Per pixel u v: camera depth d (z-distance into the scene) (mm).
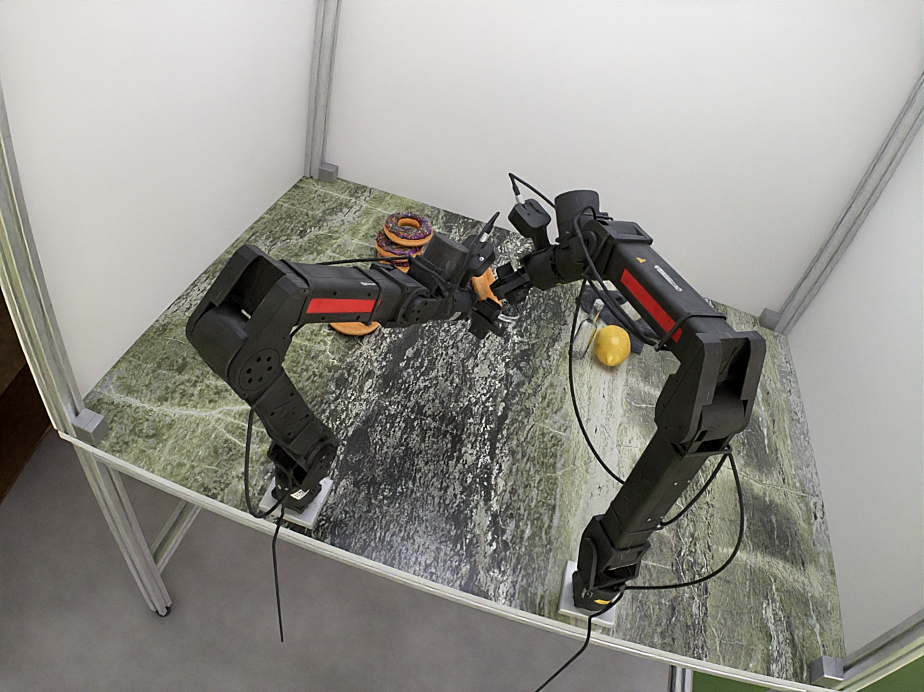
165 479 841
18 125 587
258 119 1177
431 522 891
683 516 993
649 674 1529
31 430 1464
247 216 1292
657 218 1406
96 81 689
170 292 1079
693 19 1098
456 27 1231
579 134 1324
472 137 1392
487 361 1166
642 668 1539
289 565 1556
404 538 862
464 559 858
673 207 1378
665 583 892
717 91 1179
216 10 882
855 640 836
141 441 874
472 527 899
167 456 868
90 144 727
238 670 1328
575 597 824
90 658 1245
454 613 1560
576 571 852
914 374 916
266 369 565
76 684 1191
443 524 893
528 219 838
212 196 1112
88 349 878
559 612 821
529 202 859
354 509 879
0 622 1229
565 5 1147
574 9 1148
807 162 1218
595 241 724
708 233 1395
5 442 1416
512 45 1229
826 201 1260
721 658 813
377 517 878
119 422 888
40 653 1212
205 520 1589
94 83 687
